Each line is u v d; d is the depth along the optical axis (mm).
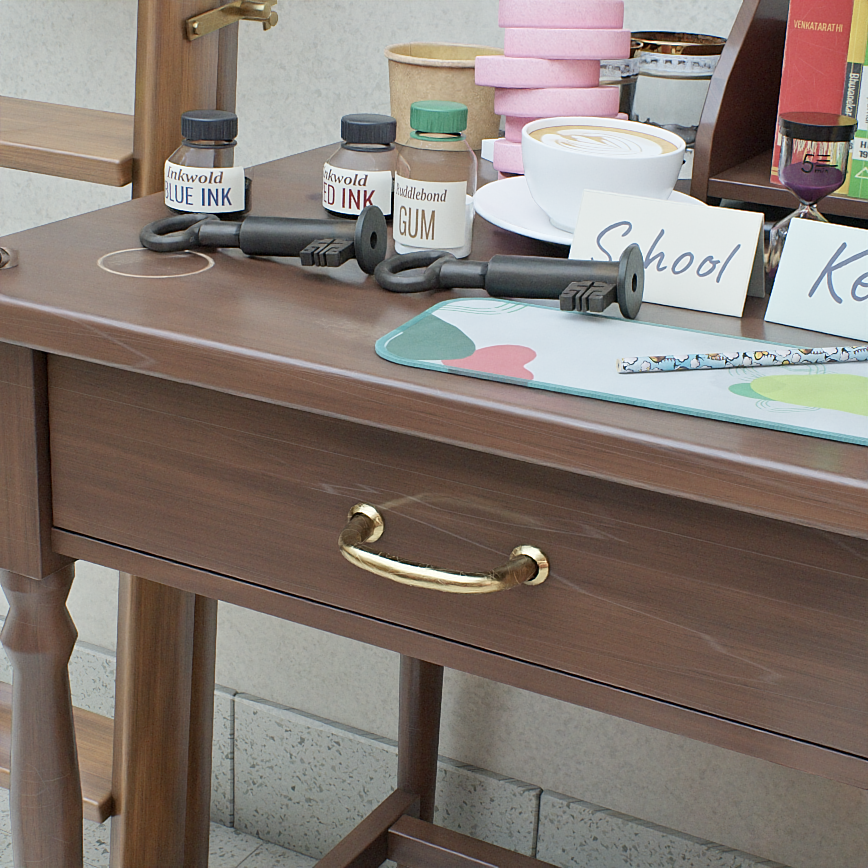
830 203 1079
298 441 863
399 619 865
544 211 1027
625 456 731
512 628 833
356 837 1463
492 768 1589
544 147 991
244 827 1747
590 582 805
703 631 784
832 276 877
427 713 1502
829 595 749
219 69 1335
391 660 1610
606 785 1534
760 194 1099
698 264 907
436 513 835
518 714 1558
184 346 829
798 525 746
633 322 871
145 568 941
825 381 794
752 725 790
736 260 900
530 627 828
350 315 871
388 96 1438
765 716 781
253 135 1514
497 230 1056
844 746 766
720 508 762
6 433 948
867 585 739
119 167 1236
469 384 776
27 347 922
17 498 958
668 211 916
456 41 1394
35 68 1609
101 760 1381
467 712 1585
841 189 1084
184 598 1353
